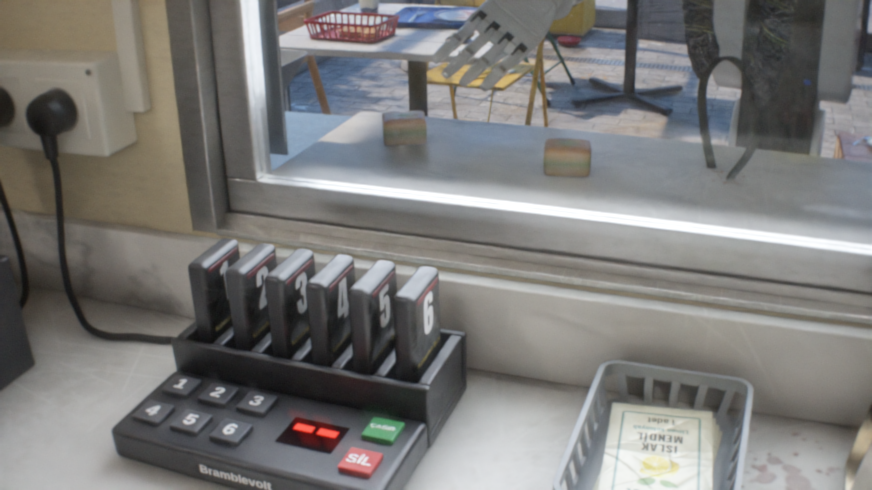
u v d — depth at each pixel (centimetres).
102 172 79.7
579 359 69.0
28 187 83.8
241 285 64.3
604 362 68.4
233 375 66.2
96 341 77.2
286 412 62.6
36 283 86.4
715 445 61.2
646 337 66.4
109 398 69.2
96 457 62.4
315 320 63.2
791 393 64.2
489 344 71.2
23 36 76.6
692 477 56.7
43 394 69.6
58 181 73.0
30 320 80.6
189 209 77.9
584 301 66.9
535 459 62.1
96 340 77.3
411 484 60.0
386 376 62.5
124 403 68.6
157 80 73.6
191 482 60.1
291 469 56.9
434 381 62.2
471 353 72.1
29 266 85.7
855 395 62.5
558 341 69.0
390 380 61.7
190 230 78.8
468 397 69.2
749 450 61.9
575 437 57.9
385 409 62.6
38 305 83.2
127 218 80.8
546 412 67.2
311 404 63.5
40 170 82.3
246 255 66.3
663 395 67.9
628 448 59.8
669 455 58.9
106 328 79.2
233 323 66.0
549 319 68.5
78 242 81.9
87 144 73.3
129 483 59.9
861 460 58.7
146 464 61.8
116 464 61.7
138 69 72.4
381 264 64.6
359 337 62.5
